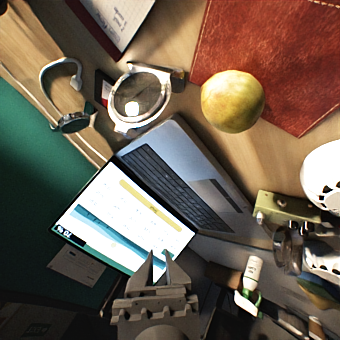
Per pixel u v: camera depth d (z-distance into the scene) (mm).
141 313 132
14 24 255
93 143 469
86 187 388
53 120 484
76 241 383
